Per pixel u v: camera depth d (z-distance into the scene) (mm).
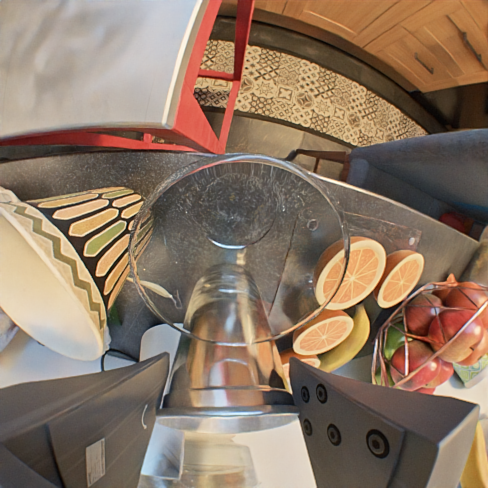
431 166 214
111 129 96
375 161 347
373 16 294
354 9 299
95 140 333
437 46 251
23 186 99
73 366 182
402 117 827
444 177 227
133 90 62
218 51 631
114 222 79
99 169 112
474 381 141
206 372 63
